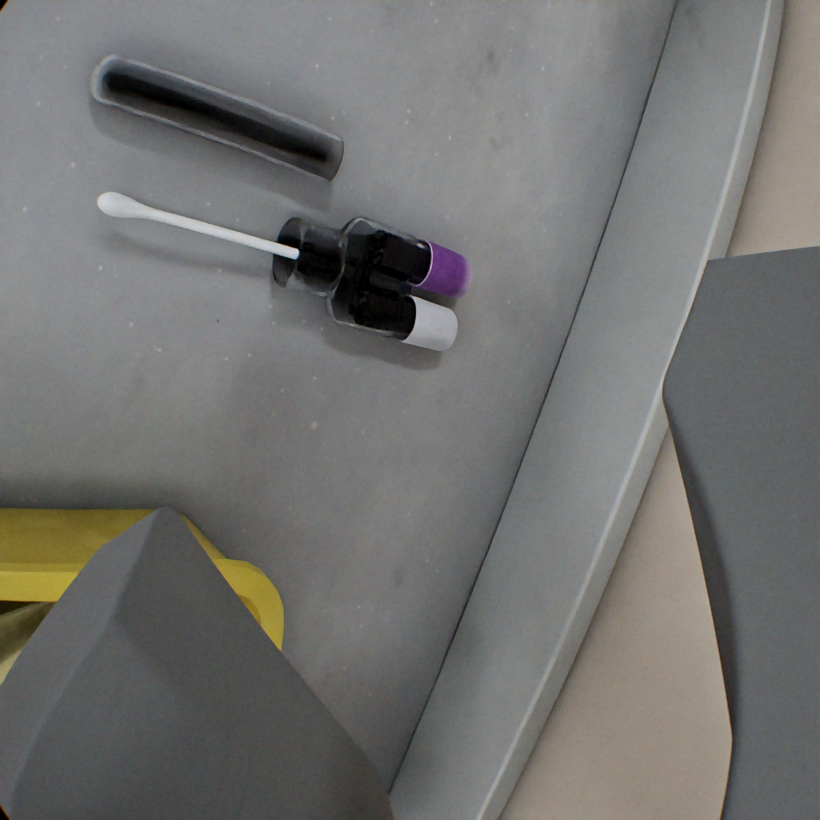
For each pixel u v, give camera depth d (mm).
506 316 254
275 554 228
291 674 100
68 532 164
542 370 271
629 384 245
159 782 60
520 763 255
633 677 238
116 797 54
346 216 208
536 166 242
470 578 282
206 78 173
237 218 190
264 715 84
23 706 54
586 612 247
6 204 151
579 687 255
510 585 268
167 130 171
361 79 198
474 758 261
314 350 215
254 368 206
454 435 256
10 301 159
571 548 250
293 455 221
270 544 226
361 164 206
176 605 76
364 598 254
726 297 57
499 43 219
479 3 211
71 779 50
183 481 203
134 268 177
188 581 82
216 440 205
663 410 239
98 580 72
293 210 198
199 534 186
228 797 69
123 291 177
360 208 210
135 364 185
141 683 62
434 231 227
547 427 271
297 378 215
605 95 251
